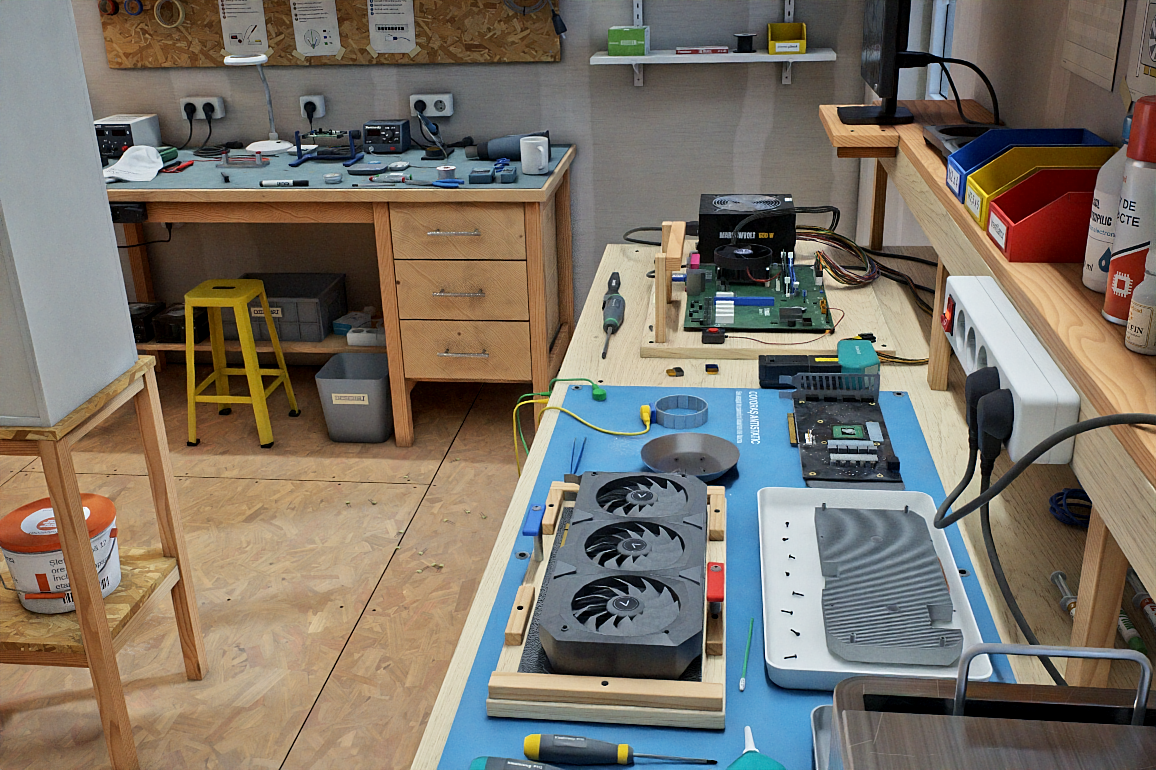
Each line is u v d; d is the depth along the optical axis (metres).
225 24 3.632
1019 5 1.659
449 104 3.618
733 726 0.839
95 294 1.965
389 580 2.726
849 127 1.718
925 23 3.072
